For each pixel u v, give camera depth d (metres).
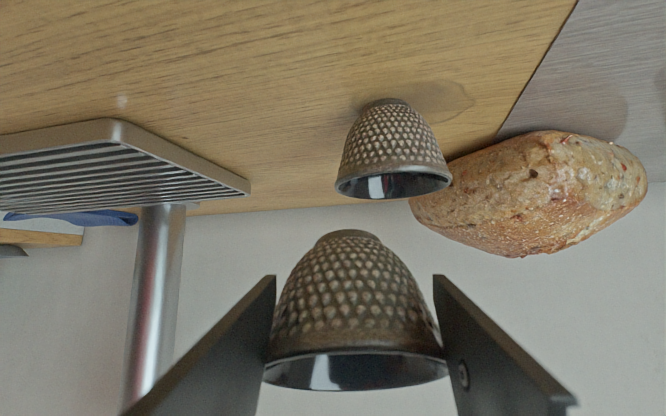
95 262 0.701
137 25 0.145
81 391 0.637
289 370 0.143
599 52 0.172
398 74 0.189
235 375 0.080
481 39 0.161
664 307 0.443
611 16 0.146
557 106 0.231
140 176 0.302
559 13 0.145
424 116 0.243
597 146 0.258
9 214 0.529
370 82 0.196
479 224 0.297
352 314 0.104
